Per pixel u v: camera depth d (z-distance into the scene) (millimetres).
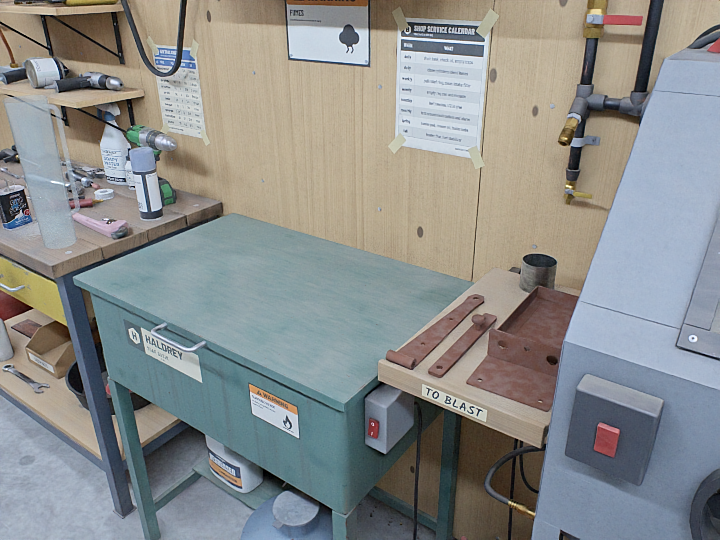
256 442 1253
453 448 1565
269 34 1538
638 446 646
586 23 1061
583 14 1093
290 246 1590
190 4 1665
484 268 1412
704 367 621
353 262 1499
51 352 2355
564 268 1293
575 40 1116
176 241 1628
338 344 1171
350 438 1095
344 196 1586
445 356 1005
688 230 672
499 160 1291
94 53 2007
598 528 760
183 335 1238
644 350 652
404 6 1293
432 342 1047
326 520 1477
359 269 1463
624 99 1075
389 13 1319
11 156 2272
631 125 1112
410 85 1352
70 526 1884
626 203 713
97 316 1479
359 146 1498
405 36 1316
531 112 1213
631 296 676
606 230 713
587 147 1173
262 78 1607
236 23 1591
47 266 1500
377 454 1203
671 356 638
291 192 1697
